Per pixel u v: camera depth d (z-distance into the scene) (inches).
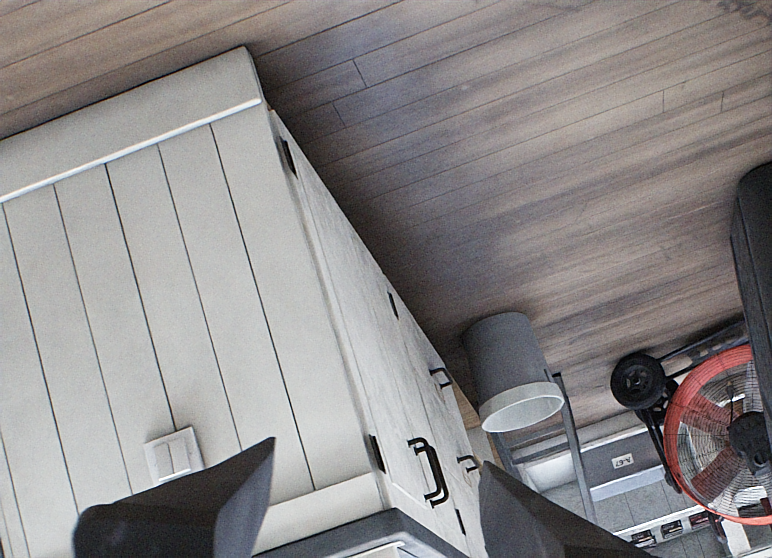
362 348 68.56
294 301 63.62
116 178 66.44
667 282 126.68
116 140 66.27
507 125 83.74
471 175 89.33
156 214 65.71
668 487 196.52
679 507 195.73
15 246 66.77
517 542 10.55
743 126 95.62
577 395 159.86
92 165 66.51
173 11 61.60
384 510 61.39
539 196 96.52
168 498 8.77
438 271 104.94
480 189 92.04
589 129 88.05
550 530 9.68
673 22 77.42
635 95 85.24
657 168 98.29
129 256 65.60
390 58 71.59
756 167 104.38
